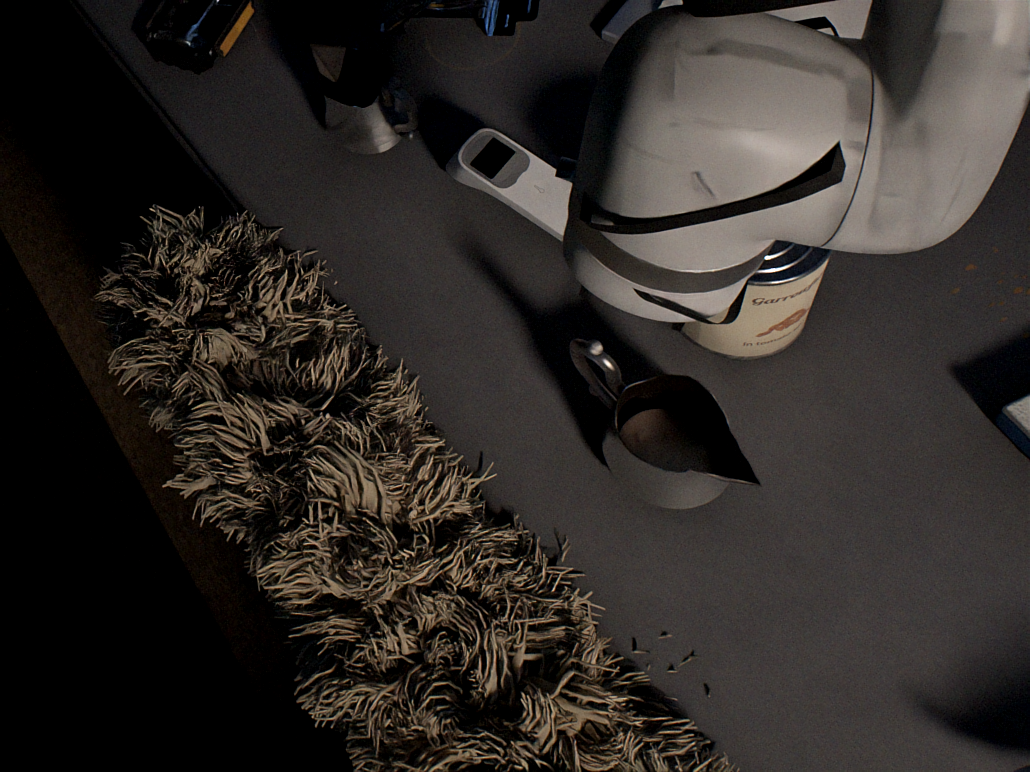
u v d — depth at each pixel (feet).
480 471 2.003
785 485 1.799
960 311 1.848
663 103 1.086
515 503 1.947
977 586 1.626
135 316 2.241
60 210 5.988
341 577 1.760
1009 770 1.497
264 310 2.126
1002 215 1.909
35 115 6.511
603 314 2.083
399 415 2.012
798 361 1.901
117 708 4.305
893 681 1.600
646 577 1.800
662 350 2.002
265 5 2.926
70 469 5.008
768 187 1.069
